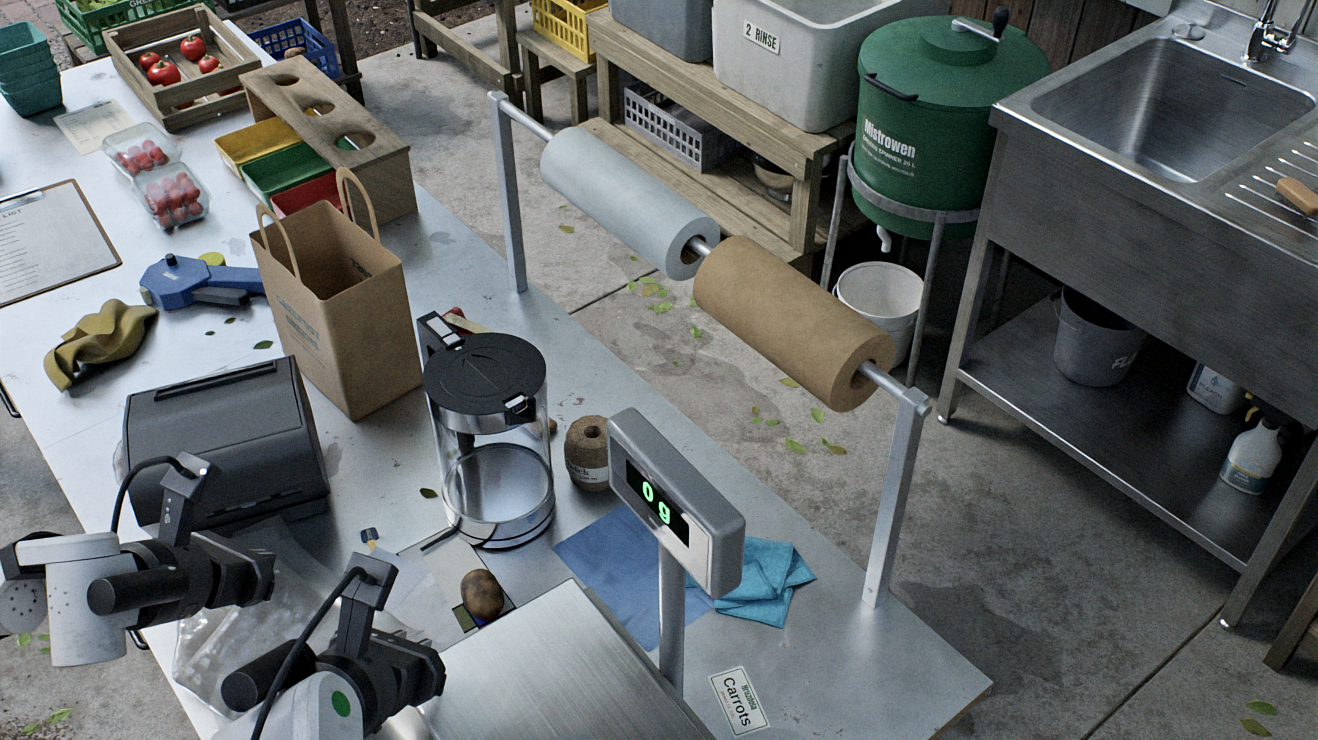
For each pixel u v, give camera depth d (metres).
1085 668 2.391
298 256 1.740
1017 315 2.909
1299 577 2.554
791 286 1.307
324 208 1.729
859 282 3.082
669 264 1.430
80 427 1.699
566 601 1.338
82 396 1.747
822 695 1.363
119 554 1.129
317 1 4.695
